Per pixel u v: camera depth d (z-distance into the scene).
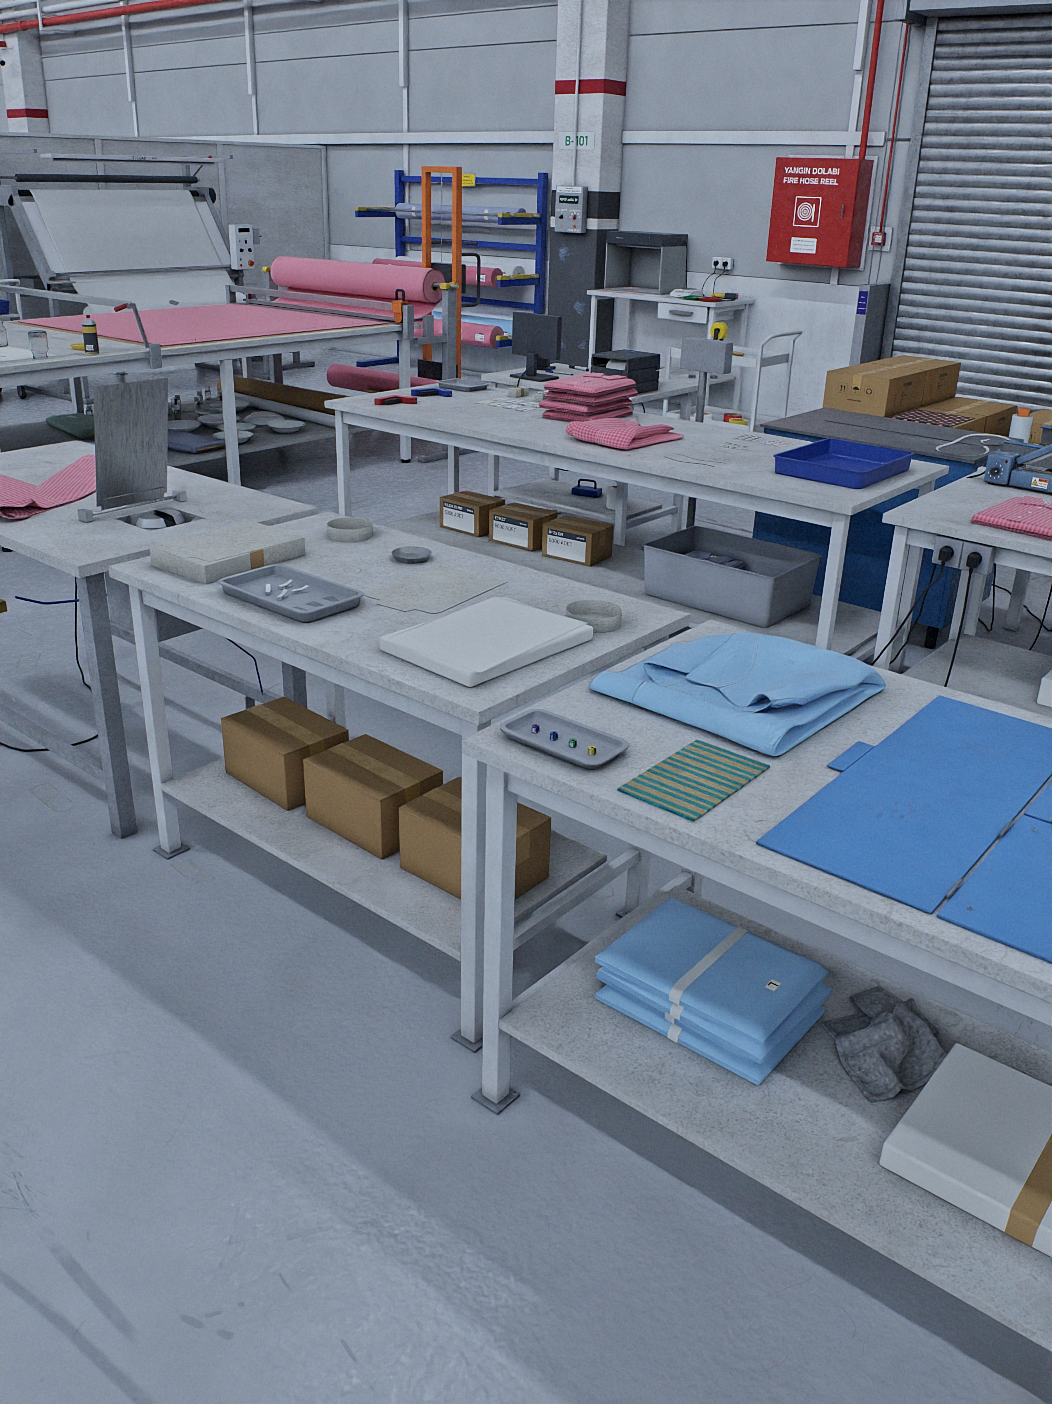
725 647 2.202
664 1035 2.103
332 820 2.718
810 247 8.155
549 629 2.314
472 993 2.329
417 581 2.656
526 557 4.775
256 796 2.878
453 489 5.477
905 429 4.684
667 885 2.598
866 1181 1.800
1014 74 7.130
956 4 6.908
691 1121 1.911
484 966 2.112
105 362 5.493
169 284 9.433
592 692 2.107
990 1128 1.842
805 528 4.721
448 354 7.173
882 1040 2.042
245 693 3.621
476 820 2.157
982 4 6.815
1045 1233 1.662
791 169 8.069
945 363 6.766
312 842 2.687
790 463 3.729
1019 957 1.402
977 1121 1.856
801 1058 2.058
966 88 7.337
